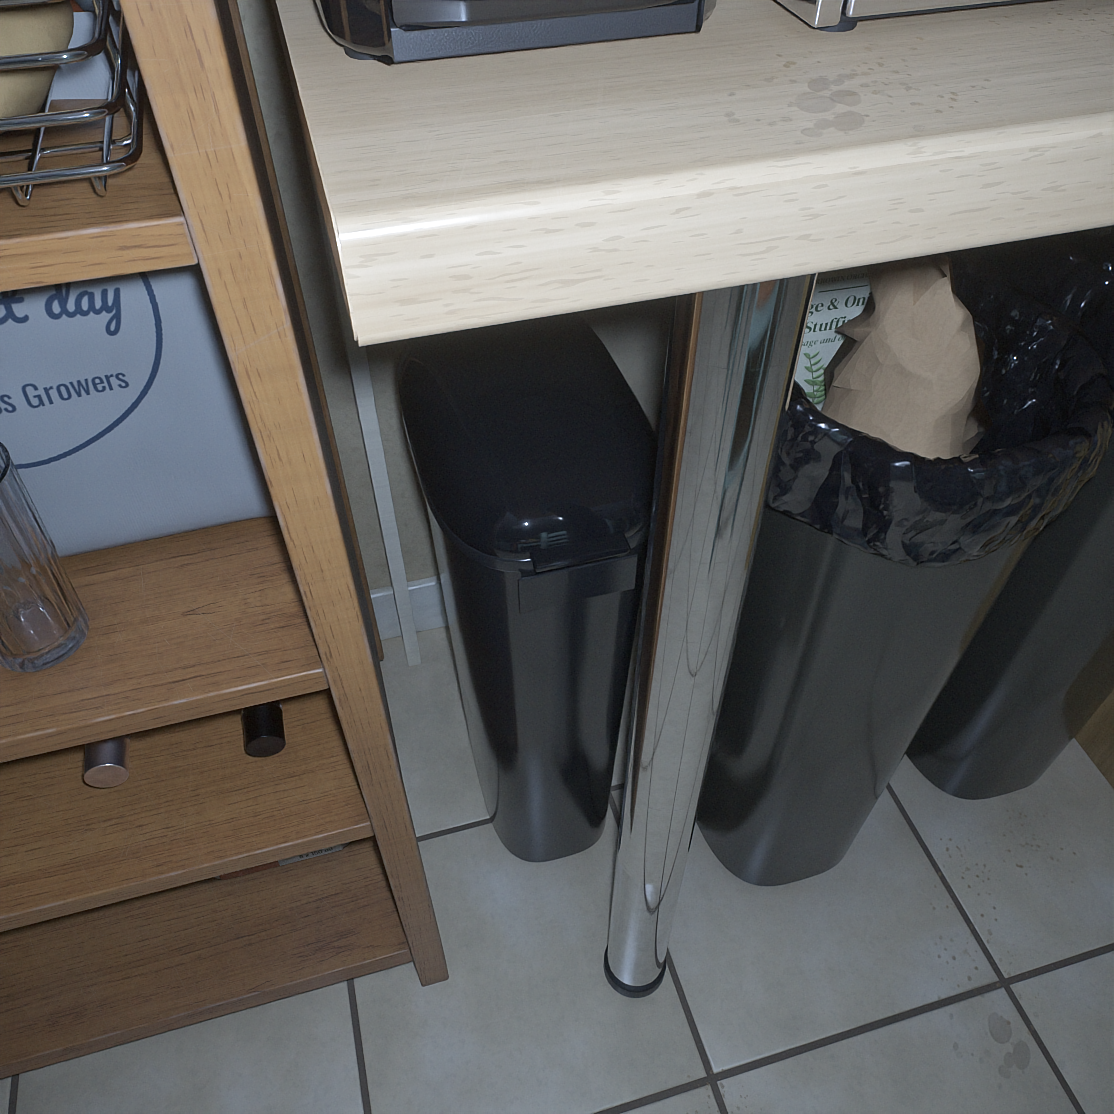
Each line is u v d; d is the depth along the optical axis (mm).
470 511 654
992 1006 976
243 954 916
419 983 993
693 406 427
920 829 1111
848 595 667
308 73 319
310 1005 978
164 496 624
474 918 1040
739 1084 927
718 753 960
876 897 1055
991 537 591
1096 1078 930
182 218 366
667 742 624
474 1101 917
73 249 362
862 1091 923
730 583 510
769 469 461
